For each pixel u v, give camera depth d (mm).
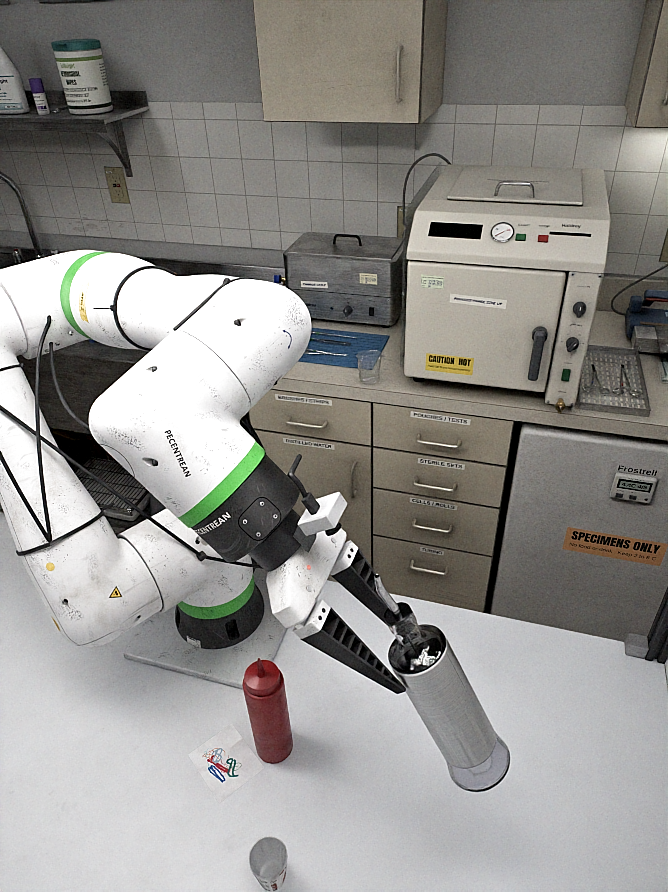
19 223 2333
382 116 1474
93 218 2229
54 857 825
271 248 2098
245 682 826
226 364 571
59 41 1745
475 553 1791
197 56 1825
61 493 851
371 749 927
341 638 604
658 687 993
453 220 1343
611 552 1646
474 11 1576
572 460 1522
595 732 937
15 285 832
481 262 1313
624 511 1563
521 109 1663
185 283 661
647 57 1298
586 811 849
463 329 1410
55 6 1860
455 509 1715
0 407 811
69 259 867
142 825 853
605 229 1266
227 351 571
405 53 1388
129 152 2049
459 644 1069
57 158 2136
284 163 1924
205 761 921
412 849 819
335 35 1407
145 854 824
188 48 1820
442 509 1729
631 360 1636
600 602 1757
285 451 1774
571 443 1496
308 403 1654
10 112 1879
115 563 883
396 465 1687
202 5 1745
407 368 1509
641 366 1572
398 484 1723
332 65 1443
